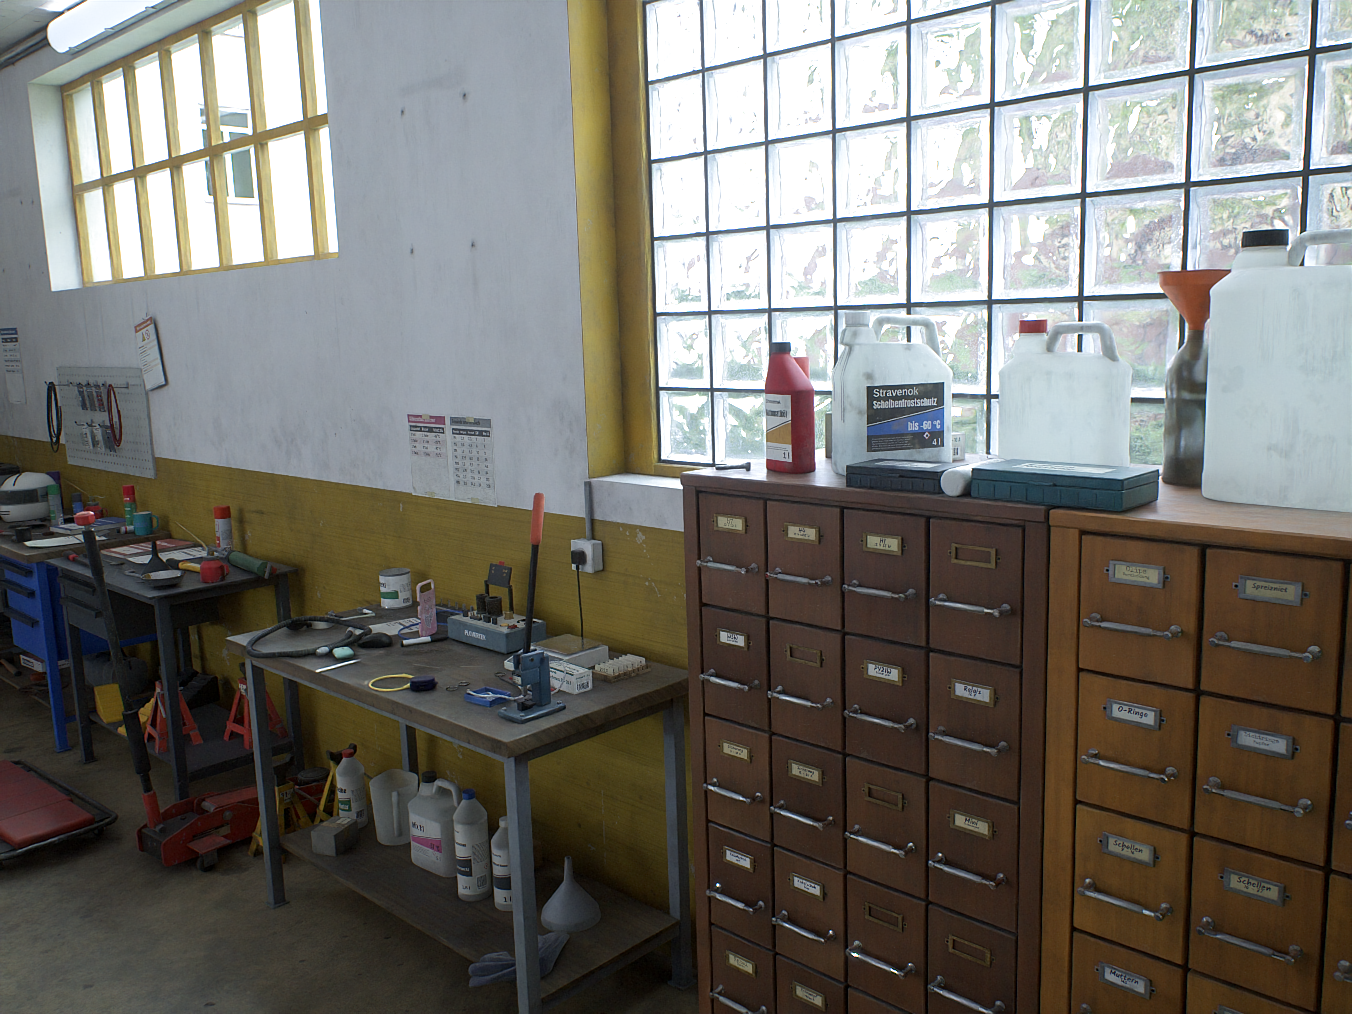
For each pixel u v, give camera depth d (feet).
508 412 11.041
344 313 12.842
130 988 10.286
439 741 12.716
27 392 20.628
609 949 9.457
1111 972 5.520
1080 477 5.329
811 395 6.783
